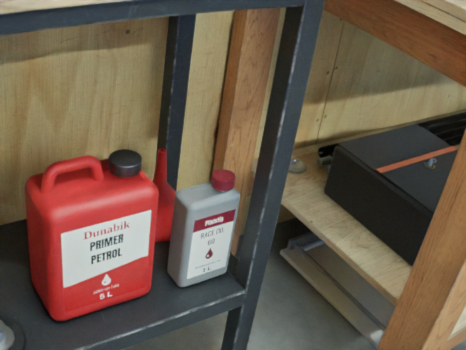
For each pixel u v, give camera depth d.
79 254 0.943
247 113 1.421
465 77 0.878
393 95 1.800
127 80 1.259
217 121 1.463
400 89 1.804
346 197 1.424
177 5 0.731
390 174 1.331
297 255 1.699
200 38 1.302
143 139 1.368
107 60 1.206
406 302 1.055
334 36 1.524
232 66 1.351
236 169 1.505
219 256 1.130
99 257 0.971
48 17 0.647
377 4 0.991
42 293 1.011
